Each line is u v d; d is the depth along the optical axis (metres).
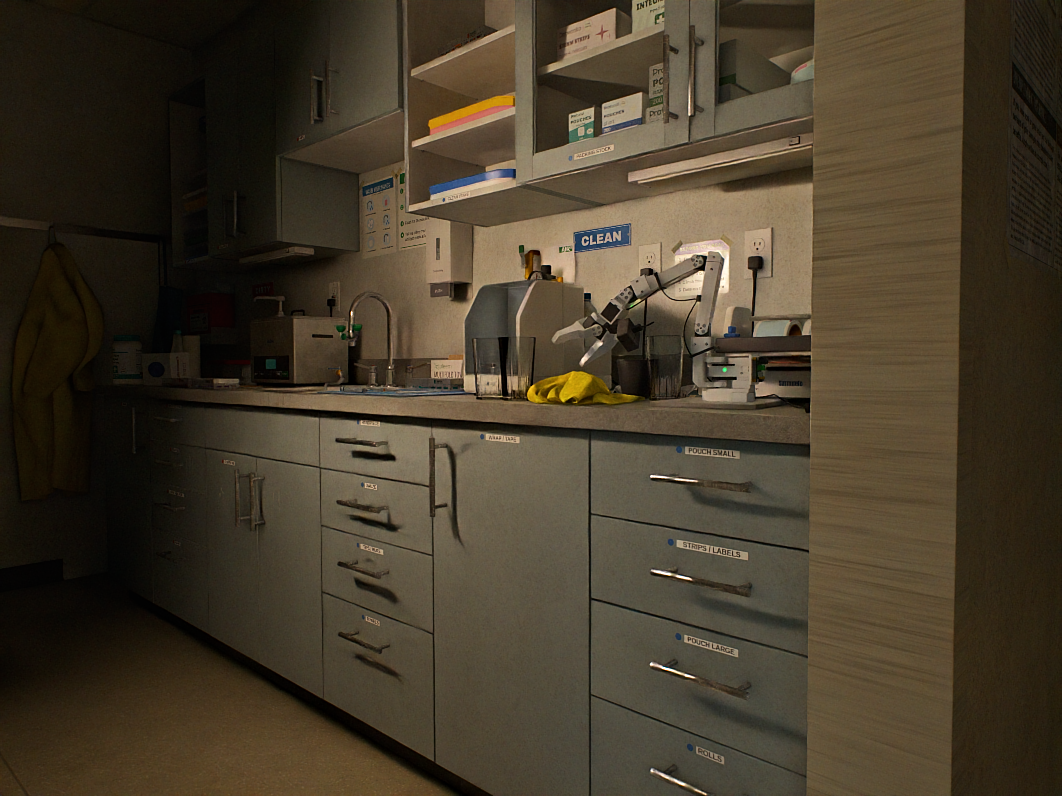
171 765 1.831
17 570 3.298
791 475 1.066
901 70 0.676
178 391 2.479
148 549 2.787
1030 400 0.954
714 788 1.167
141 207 3.640
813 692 0.750
